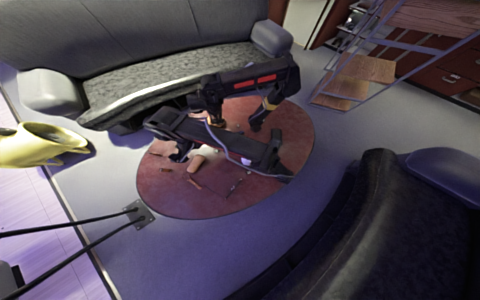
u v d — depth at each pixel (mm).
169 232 922
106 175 1079
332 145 1234
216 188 565
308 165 1148
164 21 881
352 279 515
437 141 1274
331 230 669
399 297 497
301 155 637
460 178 580
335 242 601
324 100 1388
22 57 710
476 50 1151
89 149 1172
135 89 910
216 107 399
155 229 928
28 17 637
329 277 520
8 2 586
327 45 1872
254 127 596
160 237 909
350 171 1132
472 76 1264
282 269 820
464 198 660
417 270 529
